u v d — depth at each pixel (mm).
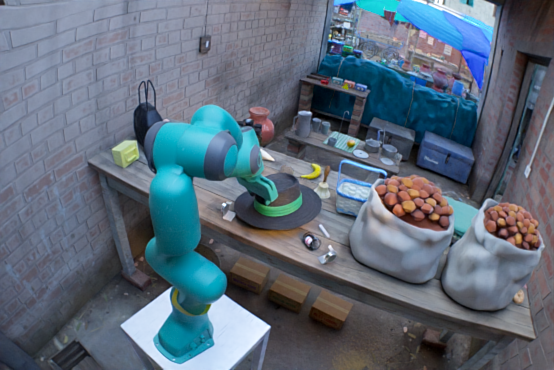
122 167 1554
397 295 1077
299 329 2004
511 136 2876
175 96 2167
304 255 1211
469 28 5283
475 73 4017
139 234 2300
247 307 2112
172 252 705
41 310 1406
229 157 651
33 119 1136
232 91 2860
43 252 1412
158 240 701
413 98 4102
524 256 804
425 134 3960
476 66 3942
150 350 909
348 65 4331
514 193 2122
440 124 4070
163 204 628
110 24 1366
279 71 3640
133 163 1595
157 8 1634
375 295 1102
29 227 1275
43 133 1238
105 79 1527
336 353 1860
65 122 1369
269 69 3379
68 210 1570
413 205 1014
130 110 1815
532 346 1059
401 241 1044
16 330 1193
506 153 3005
